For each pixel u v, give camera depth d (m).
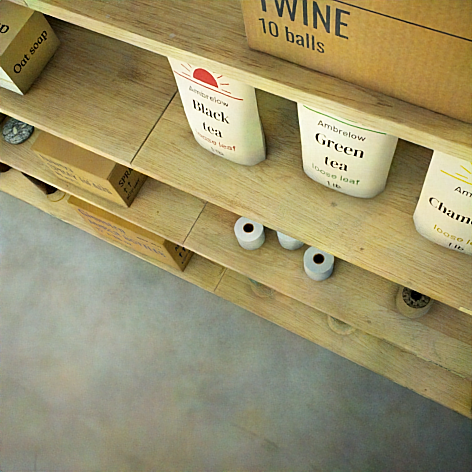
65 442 1.961
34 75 1.027
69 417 1.993
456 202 0.697
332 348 1.538
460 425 1.800
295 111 0.925
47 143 1.261
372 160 0.752
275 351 1.976
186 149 0.928
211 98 0.779
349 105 0.482
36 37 0.996
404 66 0.433
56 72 1.033
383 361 1.505
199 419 1.925
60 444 1.961
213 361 1.994
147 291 2.133
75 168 1.235
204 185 0.897
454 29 0.377
